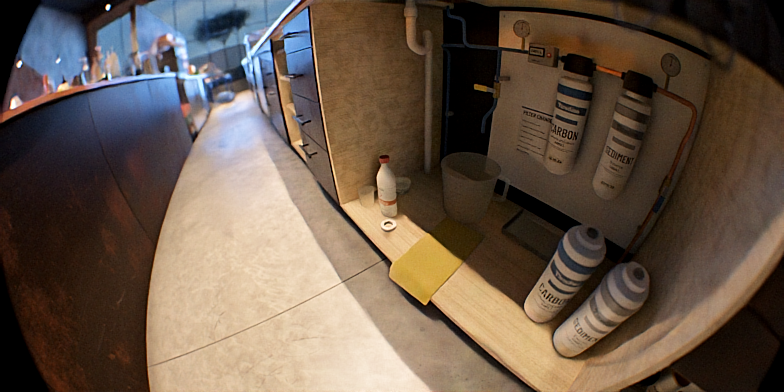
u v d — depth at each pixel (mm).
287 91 1351
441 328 610
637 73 310
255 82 2761
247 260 815
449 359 526
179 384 324
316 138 871
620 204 520
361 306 680
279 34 953
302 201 1152
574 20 429
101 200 409
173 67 1859
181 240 873
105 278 316
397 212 885
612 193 462
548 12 490
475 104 881
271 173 1418
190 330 506
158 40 1953
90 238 293
